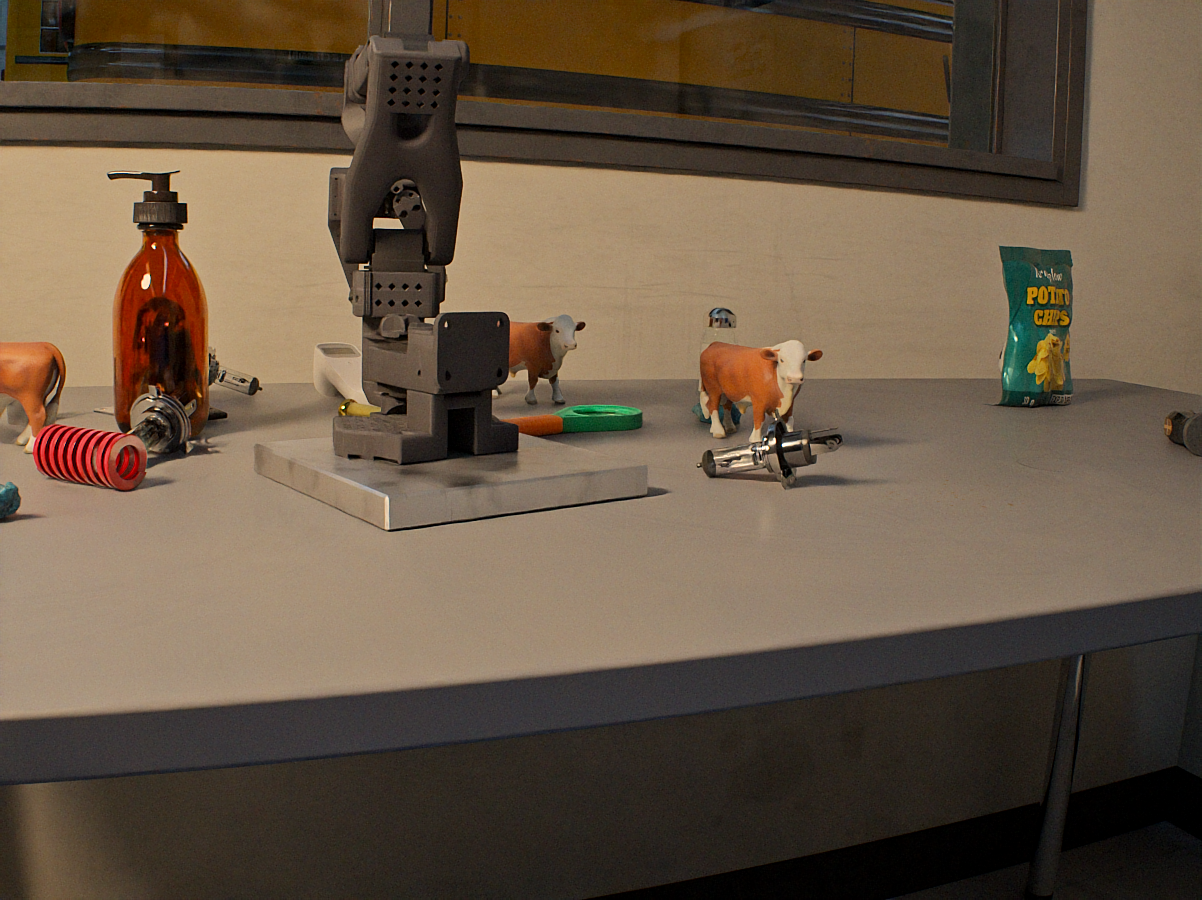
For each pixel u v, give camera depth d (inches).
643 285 49.60
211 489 24.73
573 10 135.49
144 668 14.21
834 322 53.61
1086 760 65.69
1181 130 60.52
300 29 123.93
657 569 20.02
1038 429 39.24
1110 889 61.66
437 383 24.56
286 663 14.74
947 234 55.31
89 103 39.06
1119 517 25.47
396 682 14.37
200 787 45.72
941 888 62.25
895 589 19.28
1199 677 67.74
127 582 17.76
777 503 25.73
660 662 15.71
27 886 43.46
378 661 15.01
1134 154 59.36
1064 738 58.82
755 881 57.29
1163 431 40.20
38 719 12.64
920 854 61.45
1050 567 20.96
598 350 49.31
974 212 55.73
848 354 54.20
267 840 47.20
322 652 15.23
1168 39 59.16
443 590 18.28
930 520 24.57
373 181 26.00
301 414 35.92
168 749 13.30
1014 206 56.65
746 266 51.35
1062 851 66.16
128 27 116.75
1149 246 60.81
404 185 31.18
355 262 27.36
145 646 15.00
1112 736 66.25
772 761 56.53
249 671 14.38
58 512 21.98
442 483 22.94
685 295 50.44
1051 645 18.56
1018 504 26.54
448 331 24.54
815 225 52.37
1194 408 48.03
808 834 58.27
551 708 15.18
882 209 53.62
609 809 53.38
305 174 43.42
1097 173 58.50
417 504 22.07
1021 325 44.72
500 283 47.16
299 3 123.34
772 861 57.68
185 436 28.21
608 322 49.27
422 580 18.77
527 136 46.05
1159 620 19.56
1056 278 45.79
